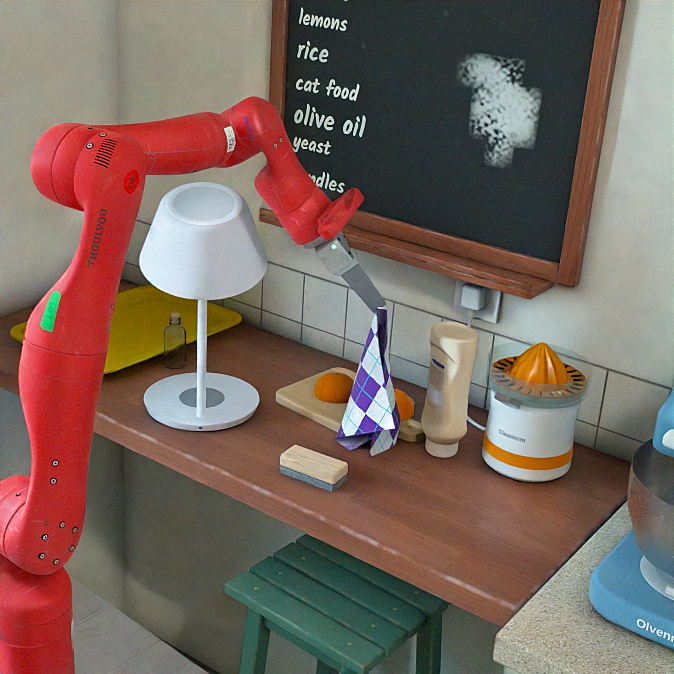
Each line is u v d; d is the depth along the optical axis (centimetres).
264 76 190.6
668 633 124.4
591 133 154.7
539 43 156.6
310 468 154.1
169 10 199.7
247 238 159.8
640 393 163.2
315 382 183.3
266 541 225.5
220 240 156.3
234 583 178.4
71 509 121.8
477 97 165.1
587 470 164.3
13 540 119.6
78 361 116.3
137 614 261.4
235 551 232.5
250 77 192.5
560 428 155.8
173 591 250.0
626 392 164.6
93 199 111.2
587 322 166.0
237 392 177.7
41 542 120.0
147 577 254.7
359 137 180.5
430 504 152.3
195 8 195.7
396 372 190.6
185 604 248.7
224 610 240.6
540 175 162.4
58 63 200.6
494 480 159.7
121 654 147.3
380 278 187.7
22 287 208.6
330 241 145.8
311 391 180.0
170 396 174.9
